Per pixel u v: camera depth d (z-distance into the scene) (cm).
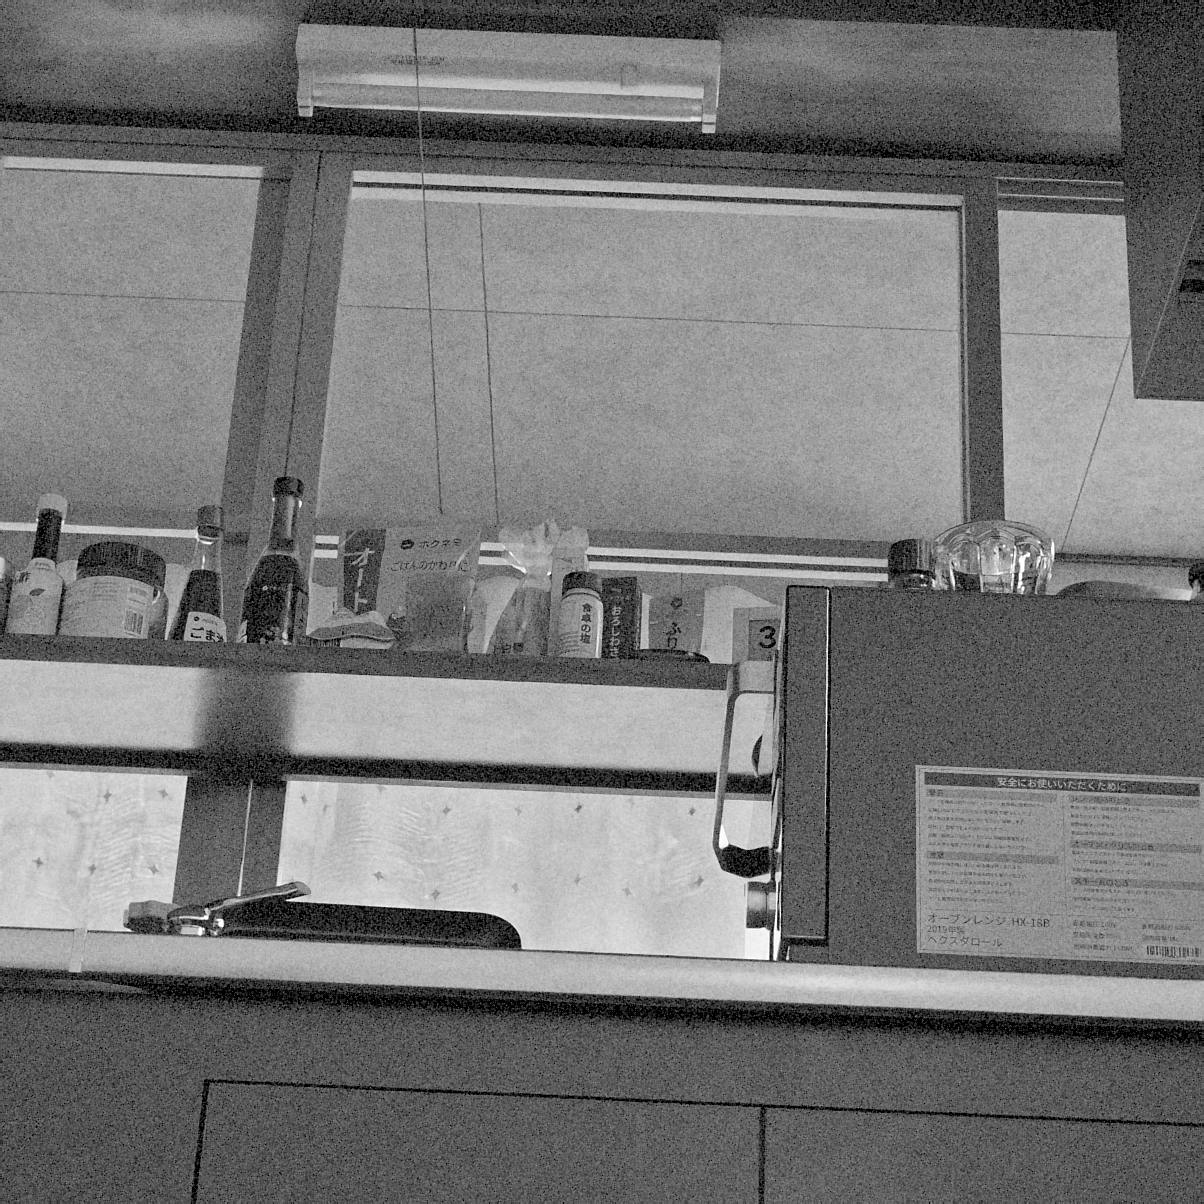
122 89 327.6
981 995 186.8
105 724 286.4
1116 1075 187.6
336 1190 183.6
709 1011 192.5
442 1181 183.9
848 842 200.2
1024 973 187.5
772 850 211.1
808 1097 186.7
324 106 317.2
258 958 187.5
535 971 187.2
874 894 198.4
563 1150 184.9
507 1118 185.9
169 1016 188.9
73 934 188.1
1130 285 293.4
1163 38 280.0
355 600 293.2
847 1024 193.7
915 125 327.2
